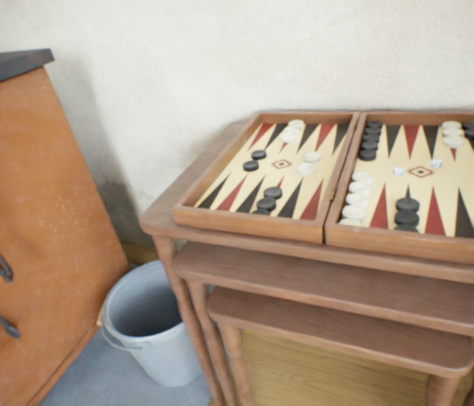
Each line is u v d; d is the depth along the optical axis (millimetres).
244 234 480
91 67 923
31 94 689
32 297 731
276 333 510
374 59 677
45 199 737
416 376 852
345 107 746
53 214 758
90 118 1024
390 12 627
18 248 693
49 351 780
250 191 554
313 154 608
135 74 887
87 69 932
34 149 705
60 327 801
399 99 700
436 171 527
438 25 613
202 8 740
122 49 861
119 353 1014
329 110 762
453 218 438
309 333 493
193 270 532
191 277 534
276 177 578
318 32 686
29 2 882
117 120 991
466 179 501
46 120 723
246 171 604
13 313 696
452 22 603
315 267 503
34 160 707
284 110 799
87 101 992
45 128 722
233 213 475
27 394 741
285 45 721
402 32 637
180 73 841
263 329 516
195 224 504
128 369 969
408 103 698
